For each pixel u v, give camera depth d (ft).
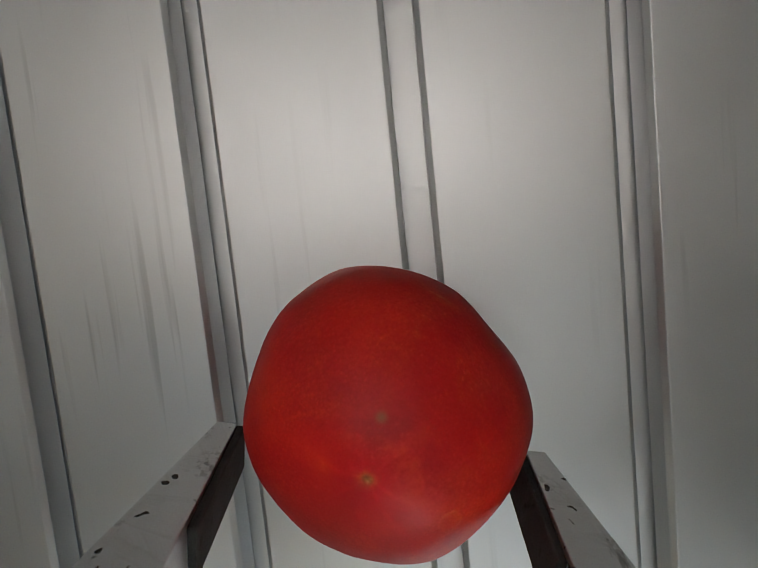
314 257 0.470
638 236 0.487
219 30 0.455
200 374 0.488
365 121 0.455
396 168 0.460
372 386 0.298
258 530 0.542
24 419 0.505
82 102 0.470
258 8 0.451
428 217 0.498
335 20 0.448
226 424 0.401
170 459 0.499
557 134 0.445
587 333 0.460
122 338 0.490
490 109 0.447
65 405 0.501
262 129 0.461
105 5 0.460
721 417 0.460
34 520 0.515
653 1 0.429
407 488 0.292
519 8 0.437
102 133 0.472
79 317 0.491
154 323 0.486
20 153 0.479
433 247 0.501
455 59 0.445
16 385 0.502
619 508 0.474
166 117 0.466
